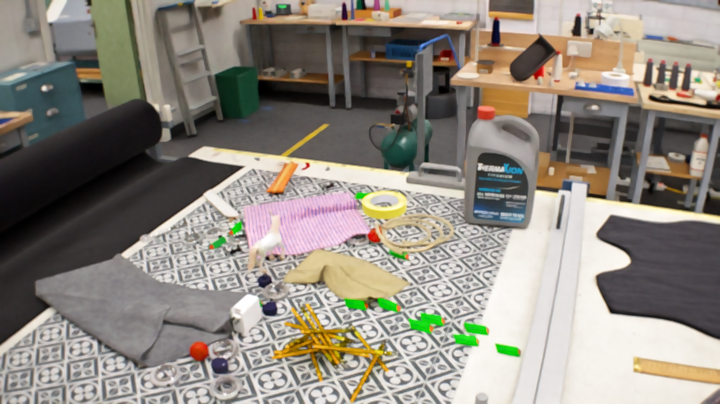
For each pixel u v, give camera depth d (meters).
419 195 1.558
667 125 4.543
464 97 3.087
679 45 4.048
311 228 1.403
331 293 1.155
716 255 1.190
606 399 0.847
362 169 1.739
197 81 4.918
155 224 1.453
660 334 0.978
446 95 4.844
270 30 5.594
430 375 0.928
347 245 1.328
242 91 5.017
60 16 6.046
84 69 6.275
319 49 5.553
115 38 4.467
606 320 1.031
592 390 0.869
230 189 1.636
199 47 4.669
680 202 3.309
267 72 5.464
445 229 1.380
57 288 1.175
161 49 4.406
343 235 1.364
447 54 4.899
